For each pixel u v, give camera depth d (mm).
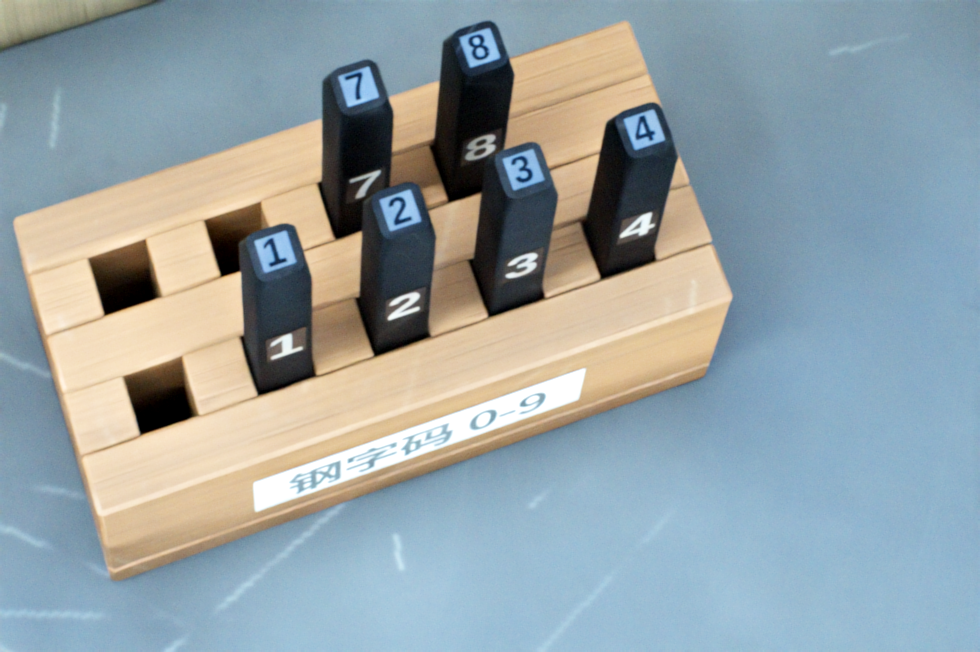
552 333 551
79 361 543
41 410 582
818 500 584
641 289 555
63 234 552
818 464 587
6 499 575
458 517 579
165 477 536
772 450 588
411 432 555
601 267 555
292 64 613
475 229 558
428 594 573
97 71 609
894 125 615
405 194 509
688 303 555
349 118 514
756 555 579
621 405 589
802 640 574
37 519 574
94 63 610
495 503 580
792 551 580
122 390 542
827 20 623
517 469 583
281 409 542
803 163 611
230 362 545
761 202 607
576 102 568
